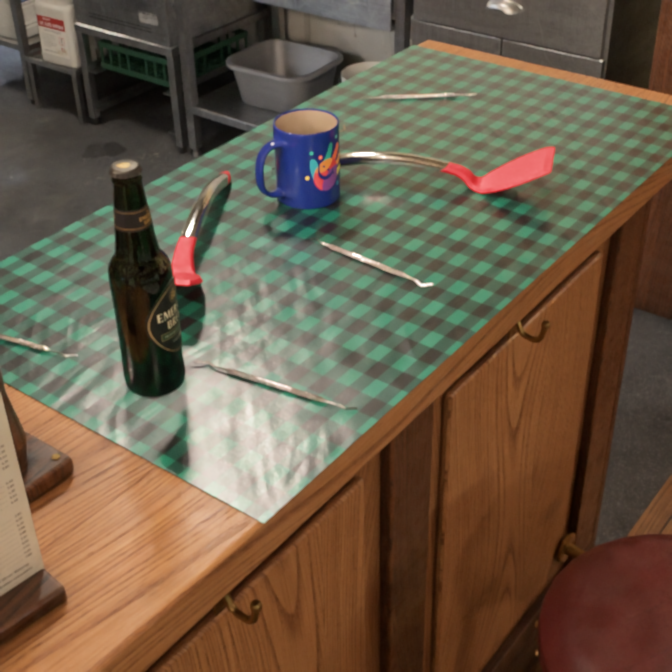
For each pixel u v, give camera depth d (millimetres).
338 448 971
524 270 1216
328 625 1272
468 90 1651
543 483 1759
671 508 2414
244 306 1166
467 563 1592
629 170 1417
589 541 2103
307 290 1190
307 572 1183
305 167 1310
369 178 1412
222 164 1455
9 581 817
